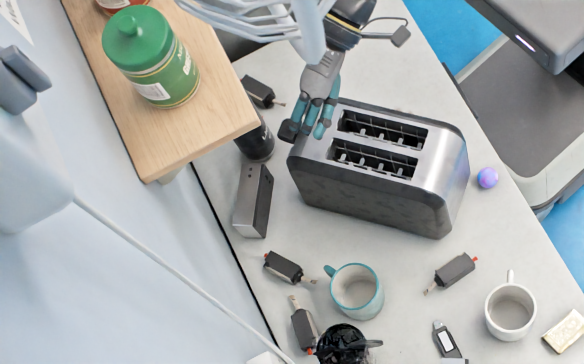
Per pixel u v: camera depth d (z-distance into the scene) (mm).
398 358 1273
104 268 677
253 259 1352
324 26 954
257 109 1301
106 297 644
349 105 1207
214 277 1115
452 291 1291
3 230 495
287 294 1327
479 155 1350
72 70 931
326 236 1346
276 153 1401
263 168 1324
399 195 1167
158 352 701
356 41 975
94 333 580
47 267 559
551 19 1316
